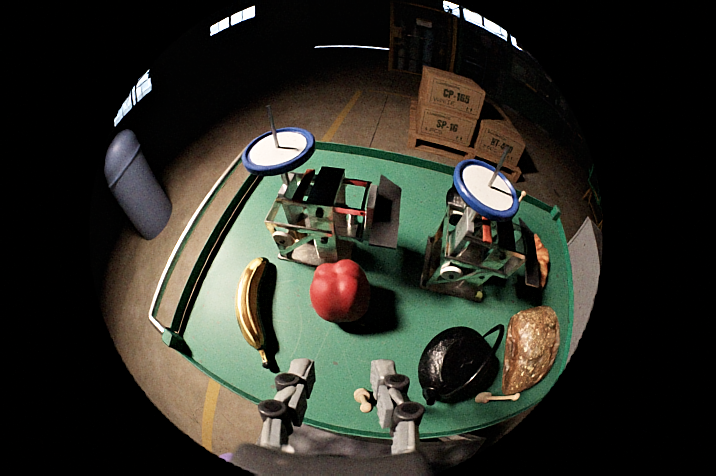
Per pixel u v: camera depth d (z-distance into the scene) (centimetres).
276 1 397.1
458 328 25.8
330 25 565.9
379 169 49.0
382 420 6.8
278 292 33.5
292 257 36.4
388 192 30.3
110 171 62.7
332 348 28.7
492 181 19.1
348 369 26.8
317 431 25.3
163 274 30.9
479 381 18.8
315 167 49.6
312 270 35.6
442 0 272.6
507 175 166.6
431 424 20.2
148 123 379.0
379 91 268.2
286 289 33.8
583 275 27.8
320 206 25.5
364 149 50.3
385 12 459.7
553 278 31.6
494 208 18.2
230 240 38.9
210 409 67.8
